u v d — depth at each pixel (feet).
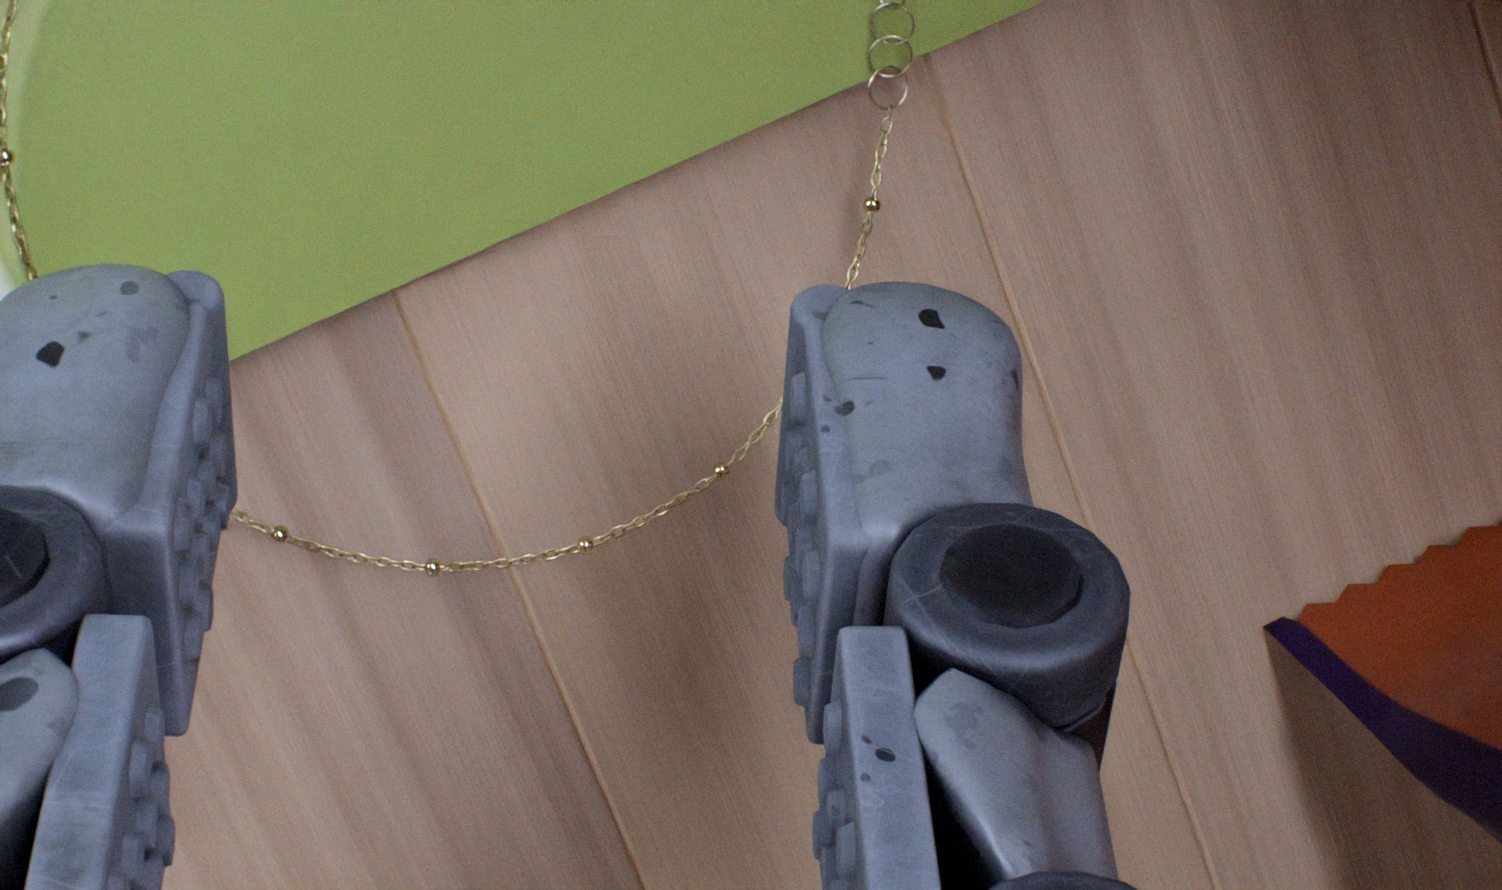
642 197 0.725
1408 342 0.794
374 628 0.732
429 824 0.748
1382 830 0.828
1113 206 0.761
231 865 0.736
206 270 0.690
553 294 0.725
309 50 0.684
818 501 0.578
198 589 0.595
